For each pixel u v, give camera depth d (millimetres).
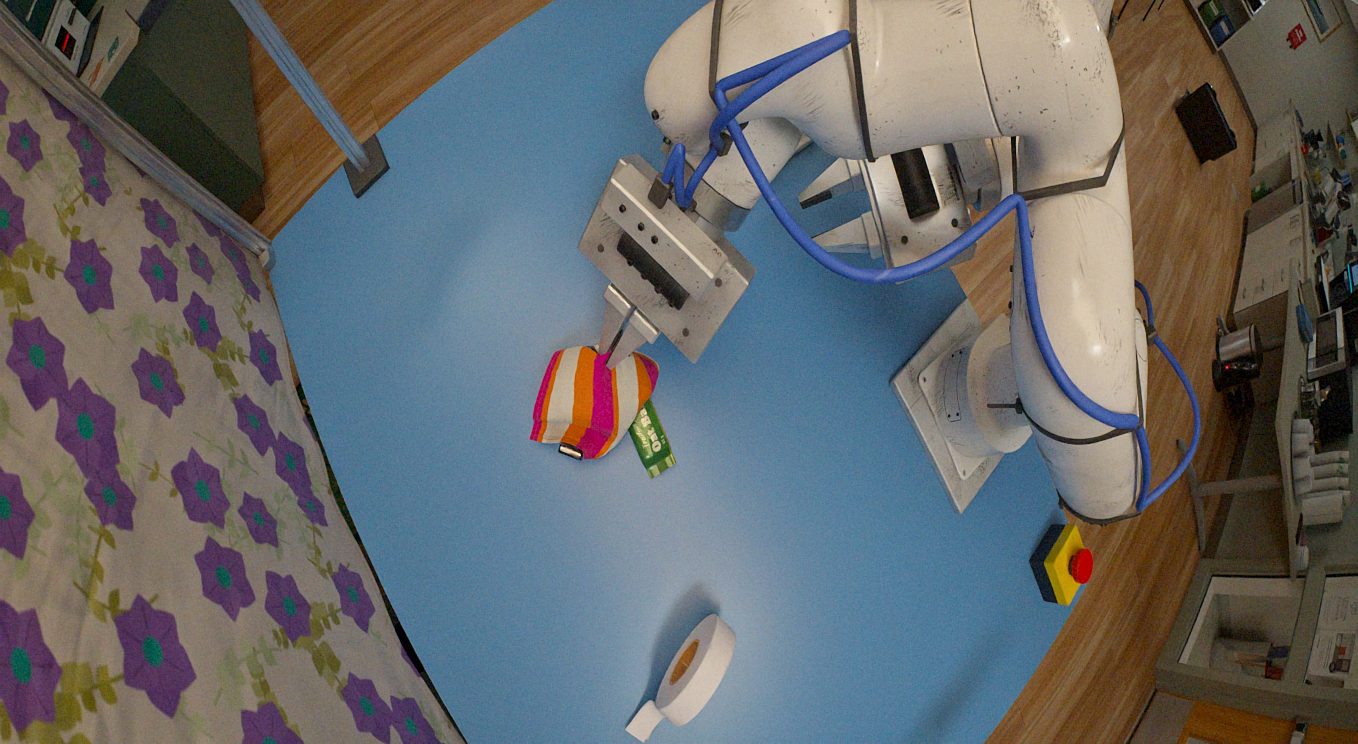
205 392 335
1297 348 862
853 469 549
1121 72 1843
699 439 545
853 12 188
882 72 213
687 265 314
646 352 554
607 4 614
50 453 130
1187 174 1808
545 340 550
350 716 347
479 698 498
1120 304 163
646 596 522
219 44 1159
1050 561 501
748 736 508
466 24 1579
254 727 236
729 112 225
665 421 546
